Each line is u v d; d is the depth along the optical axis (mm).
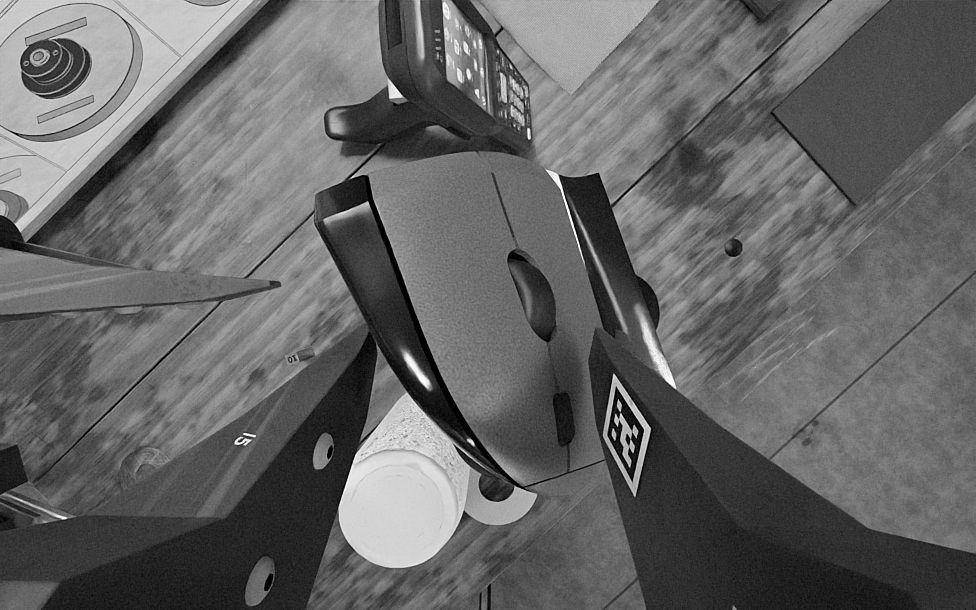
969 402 1266
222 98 422
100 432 437
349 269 94
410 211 102
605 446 103
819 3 419
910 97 419
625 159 425
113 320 432
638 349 150
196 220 427
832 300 1253
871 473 1276
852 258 1247
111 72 383
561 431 100
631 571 1288
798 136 420
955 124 424
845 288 1251
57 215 427
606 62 421
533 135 424
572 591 1291
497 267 104
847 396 1265
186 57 405
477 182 115
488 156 124
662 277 430
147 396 435
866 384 1264
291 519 75
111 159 425
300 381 86
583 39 418
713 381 1263
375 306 89
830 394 1265
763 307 432
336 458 91
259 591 65
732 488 67
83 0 349
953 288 1251
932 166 426
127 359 433
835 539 56
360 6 418
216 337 433
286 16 419
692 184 426
